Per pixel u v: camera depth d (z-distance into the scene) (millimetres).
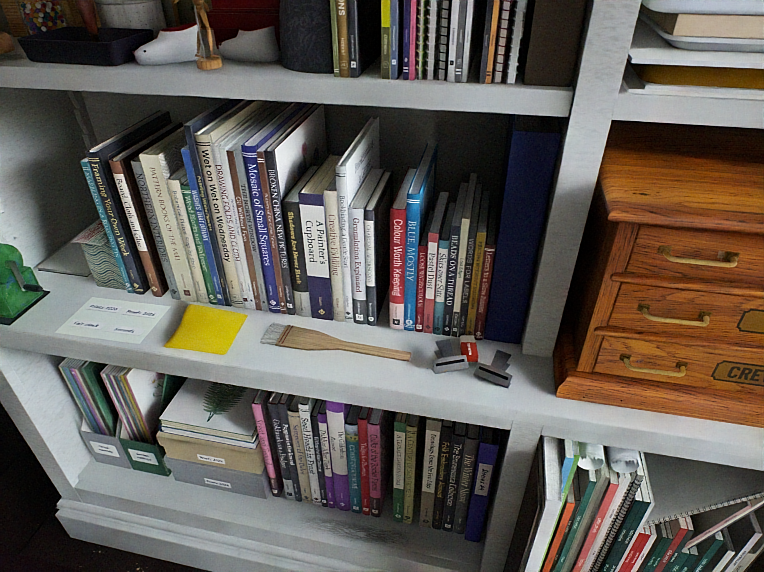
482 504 950
